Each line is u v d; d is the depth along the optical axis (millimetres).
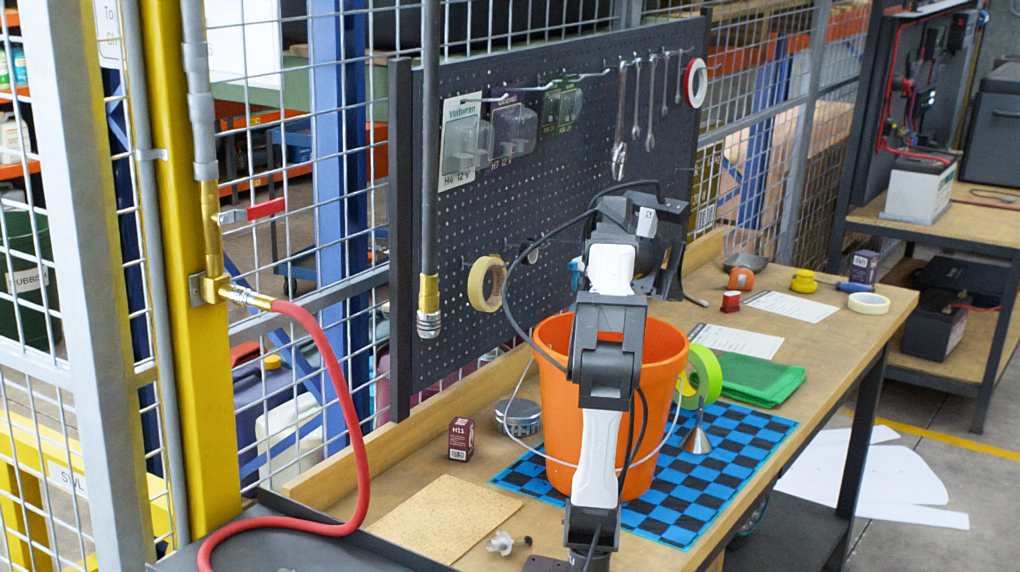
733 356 2322
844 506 3047
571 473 1773
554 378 1715
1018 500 3544
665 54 2254
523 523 1730
